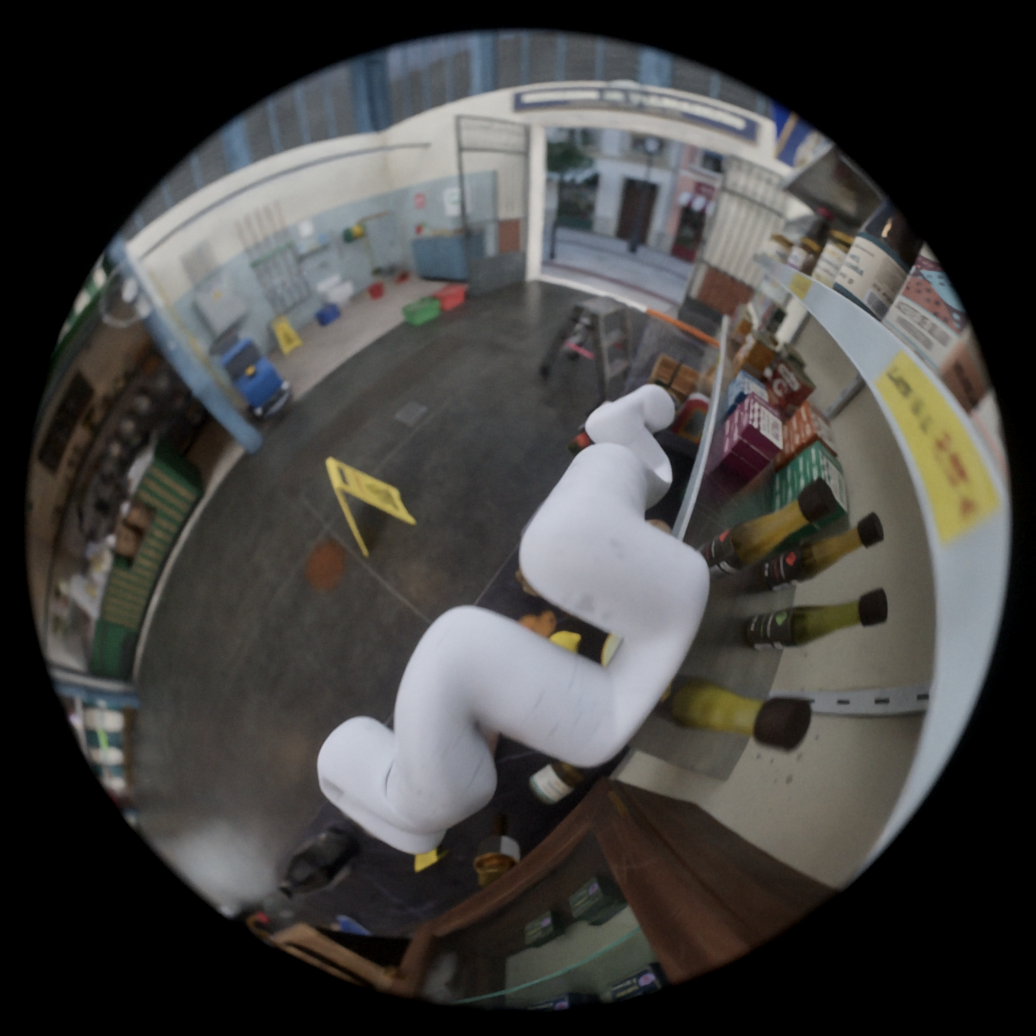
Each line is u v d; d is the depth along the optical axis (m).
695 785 0.211
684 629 0.143
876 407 0.154
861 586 0.148
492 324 2.675
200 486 1.744
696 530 0.302
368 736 0.188
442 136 1.174
